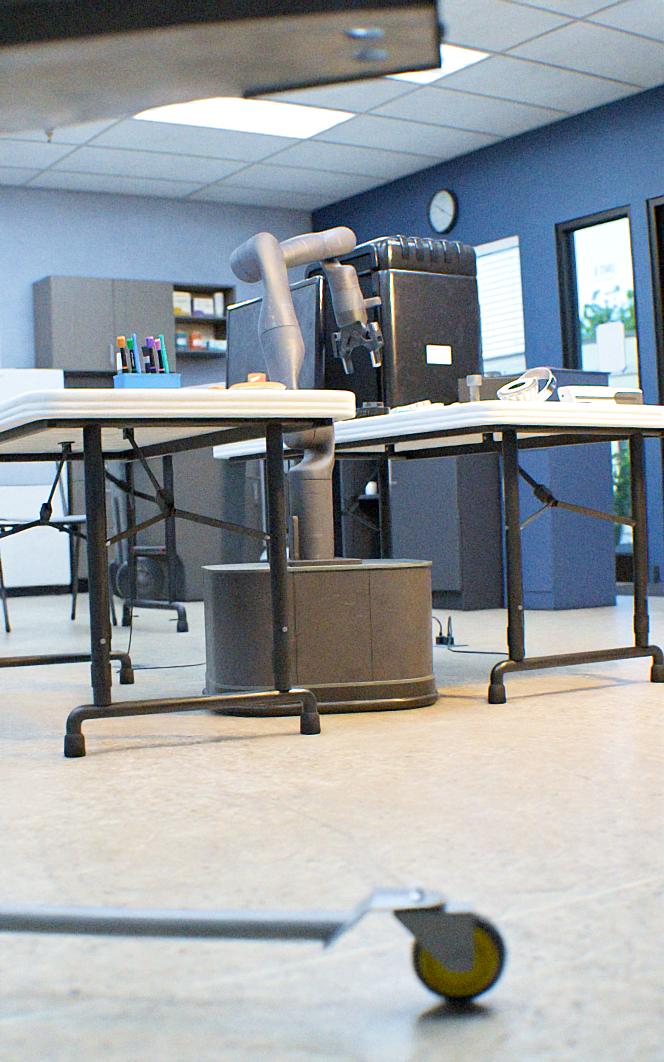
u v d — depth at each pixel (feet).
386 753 7.447
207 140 27.054
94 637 7.741
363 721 8.707
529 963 3.735
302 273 33.578
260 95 3.360
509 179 27.174
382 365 11.532
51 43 2.674
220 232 32.487
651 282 23.982
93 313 29.776
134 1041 3.279
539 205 26.453
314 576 9.070
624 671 10.801
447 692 10.001
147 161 28.506
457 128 26.432
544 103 24.694
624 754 7.017
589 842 5.134
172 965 3.887
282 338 9.767
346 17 2.580
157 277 31.722
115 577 25.462
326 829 5.623
